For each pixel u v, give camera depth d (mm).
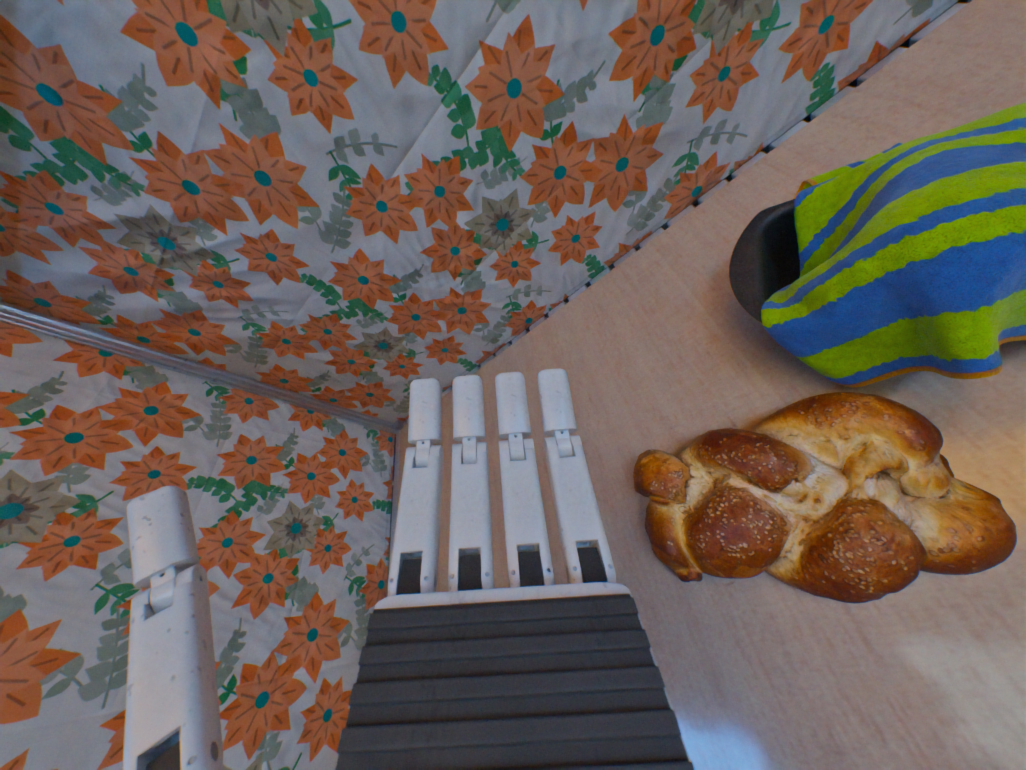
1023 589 191
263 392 616
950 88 302
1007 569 196
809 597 246
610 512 372
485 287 520
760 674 249
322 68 299
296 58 292
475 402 139
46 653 333
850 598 206
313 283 472
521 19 293
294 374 617
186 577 99
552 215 441
